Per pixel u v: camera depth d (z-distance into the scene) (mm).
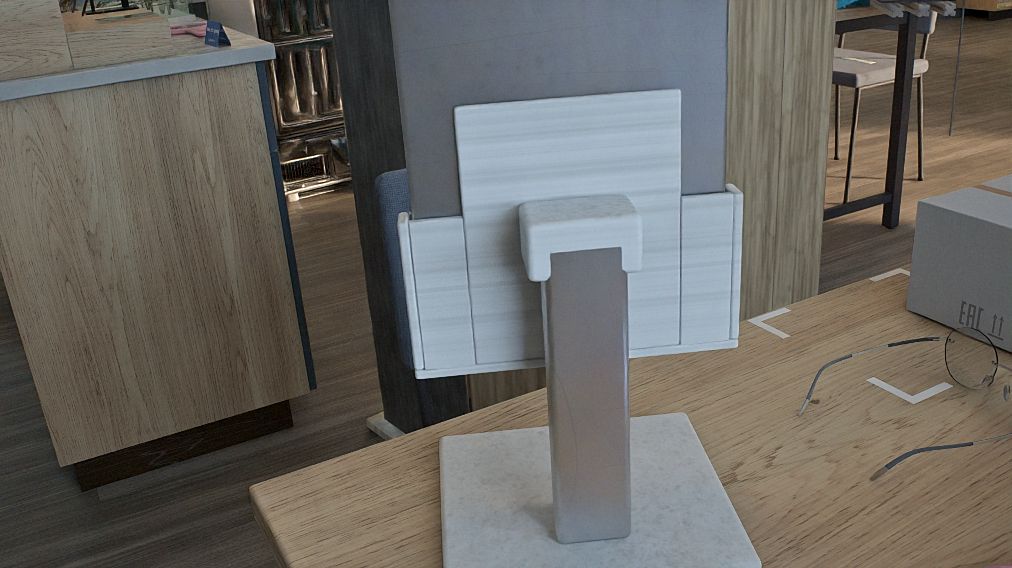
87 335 1872
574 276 473
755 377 730
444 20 466
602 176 497
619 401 504
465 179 492
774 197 2236
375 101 1743
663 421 658
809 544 543
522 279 517
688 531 544
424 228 500
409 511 600
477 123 481
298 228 3526
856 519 561
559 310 480
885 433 645
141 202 1842
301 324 2099
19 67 1677
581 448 514
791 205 2290
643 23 474
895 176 3024
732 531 541
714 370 745
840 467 612
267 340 2069
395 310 1174
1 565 1763
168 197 1865
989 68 5454
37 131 1709
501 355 534
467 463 626
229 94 1859
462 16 466
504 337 529
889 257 2883
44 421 2277
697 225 513
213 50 1826
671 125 490
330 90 3797
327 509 608
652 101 484
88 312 1859
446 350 530
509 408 712
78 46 1715
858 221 3196
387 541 573
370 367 2434
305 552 568
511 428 686
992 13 7095
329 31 3715
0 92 1640
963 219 744
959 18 7326
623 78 485
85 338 1872
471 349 531
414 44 469
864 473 604
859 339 777
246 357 2057
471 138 484
